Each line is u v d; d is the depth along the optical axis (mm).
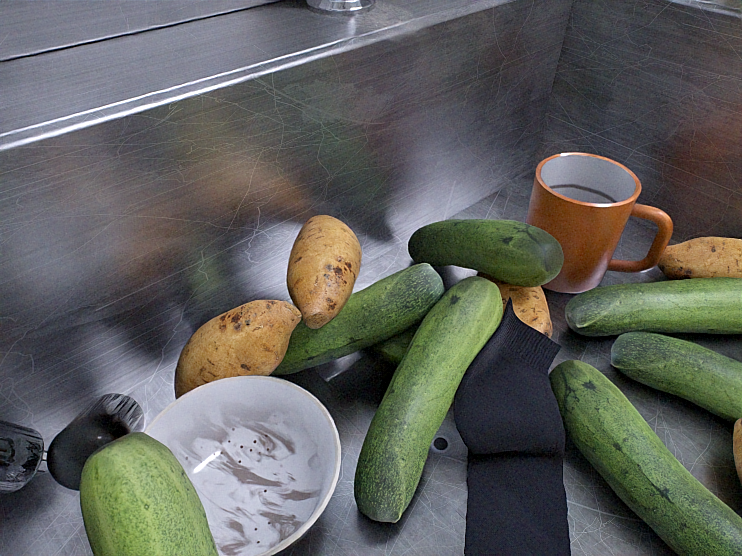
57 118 295
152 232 353
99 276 345
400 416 338
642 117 526
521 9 482
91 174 309
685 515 313
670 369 395
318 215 423
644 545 336
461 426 352
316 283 357
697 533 308
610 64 527
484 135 544
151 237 354
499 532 337
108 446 229
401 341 409
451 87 473
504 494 355
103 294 353
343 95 399
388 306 379
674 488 321
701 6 454
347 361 435
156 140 323
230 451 359
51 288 328
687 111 494
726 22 445
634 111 529
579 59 547
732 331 439
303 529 282
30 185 291
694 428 396
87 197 314
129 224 340
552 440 357
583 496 357
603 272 488
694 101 487
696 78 478
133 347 391
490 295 369
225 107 342
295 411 352
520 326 397
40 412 368
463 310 360
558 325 467
